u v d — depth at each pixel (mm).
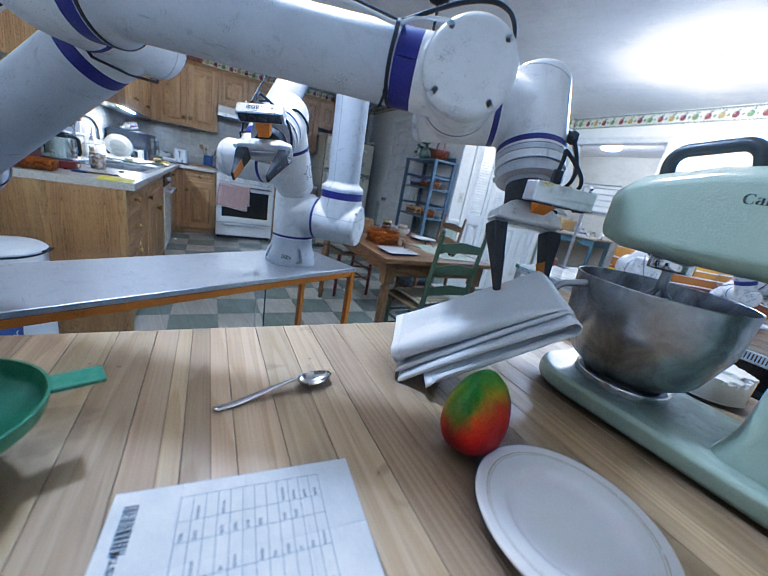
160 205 3082
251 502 260
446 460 338
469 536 266
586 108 3797
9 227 1629
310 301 3092
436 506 286
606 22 2107
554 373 502
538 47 2595
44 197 1647
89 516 230
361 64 376
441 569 239
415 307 2101
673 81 2734
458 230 3189
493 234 474
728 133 2999
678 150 442
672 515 322
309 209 1255
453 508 287
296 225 1284
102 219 1776
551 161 460
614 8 1956
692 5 1806
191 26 389
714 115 3084
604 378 481
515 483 314
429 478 313
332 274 1385
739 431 361
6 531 213
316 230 1272
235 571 215
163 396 352
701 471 355
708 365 389
